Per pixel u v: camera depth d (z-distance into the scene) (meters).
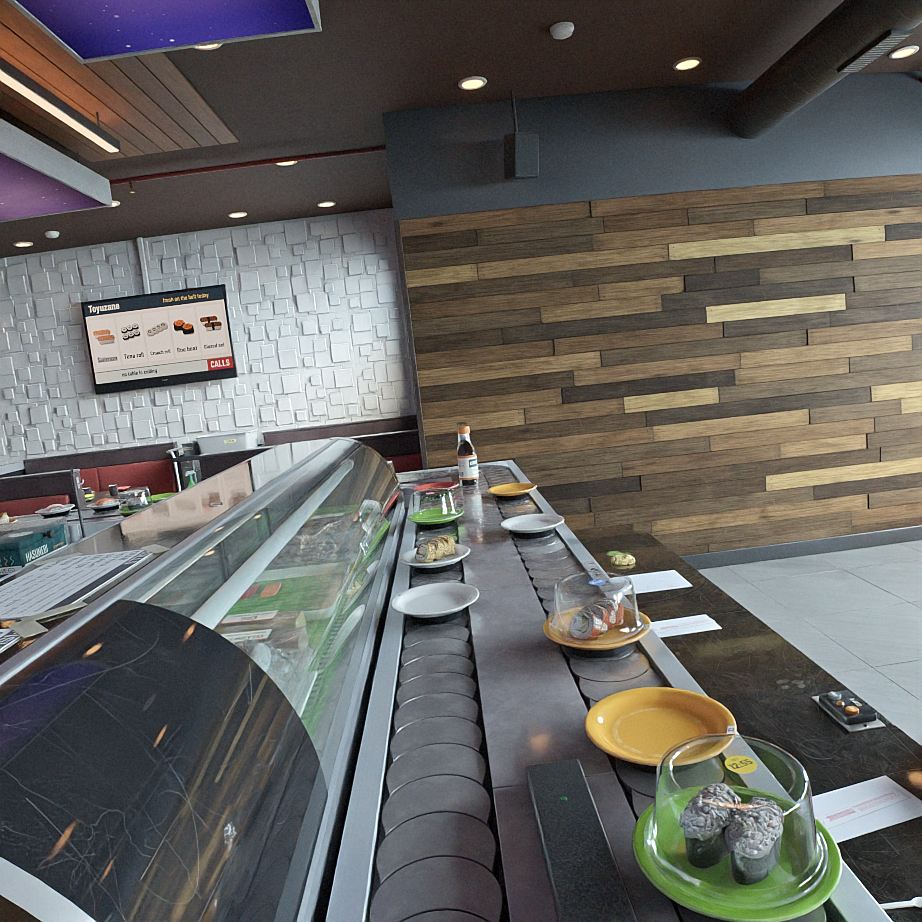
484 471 2.618
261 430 6.493
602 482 4.274
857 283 4.146
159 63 2.959
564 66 3.546
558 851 0.518
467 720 0.783
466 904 0.506
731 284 4.126
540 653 0.933
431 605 1.131
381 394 6.480
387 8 2.774
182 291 6.184
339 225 6.251
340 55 3.149
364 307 6.359
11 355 6.319
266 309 6.334
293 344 6.384
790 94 3.376
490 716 0.779
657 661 0.867
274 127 3.953
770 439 4.267
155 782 0.405
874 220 4.099
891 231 4.112
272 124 3.902
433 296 4.087
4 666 0.445
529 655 0.931
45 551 1.950
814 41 3.016
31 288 6.248
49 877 0.308
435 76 3.509
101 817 0.357
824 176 4.051
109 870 0.334
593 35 3.215
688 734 0.667
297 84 3.408
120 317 6.197
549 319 4.124
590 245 4.073
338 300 6.333
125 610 0.571
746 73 3.851
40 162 3.311
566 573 1.280
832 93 3.984
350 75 3.380
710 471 4.279
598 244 4.075
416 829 0.600
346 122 4.015
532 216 4.044
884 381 4.234
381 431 6.269
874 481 4.326
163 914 0.341
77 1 1.955
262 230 6.244
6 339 6.284
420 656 0.978
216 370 6.291
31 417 6.390
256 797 0.479
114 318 6.197
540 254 4.072
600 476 4.267
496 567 1.354
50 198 3.793
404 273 4.057
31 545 1.886
